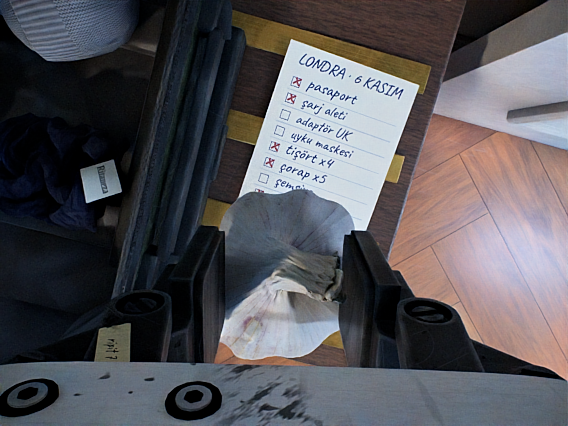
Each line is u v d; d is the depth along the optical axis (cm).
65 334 32.2
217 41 27.3
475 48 52.5
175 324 9.2
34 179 29.8
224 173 35.8
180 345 9.1
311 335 13.8
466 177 88.4
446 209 89.1
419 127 35.7
